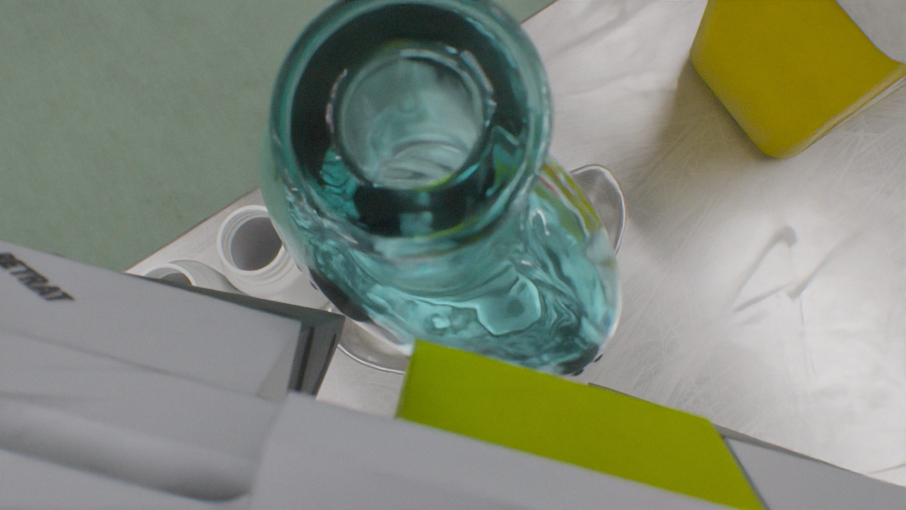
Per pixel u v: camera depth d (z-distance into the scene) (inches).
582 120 16.77
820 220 15.86
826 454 14.91
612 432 2.24
